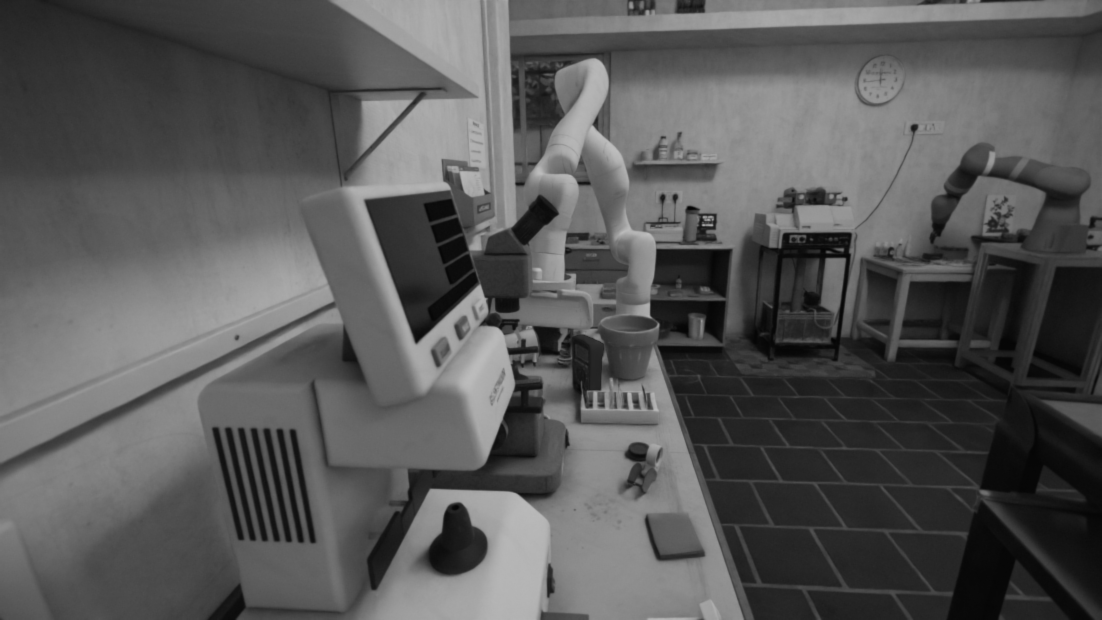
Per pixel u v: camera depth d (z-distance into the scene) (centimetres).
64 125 34.2
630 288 121.5
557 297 89.2
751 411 256.7
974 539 52.7
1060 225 250.9
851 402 265.1
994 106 320.4
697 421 247.1
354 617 38.6
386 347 29.4
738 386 286.8
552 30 287.2
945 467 206.2
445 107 120.5
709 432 236.5
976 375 297.6
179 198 43.7
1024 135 323.8
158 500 41.8
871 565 155.6
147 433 40.7
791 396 273.5
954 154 330.0
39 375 32.8
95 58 36.3
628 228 124.6
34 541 32.5
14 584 27.9
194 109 45.3
